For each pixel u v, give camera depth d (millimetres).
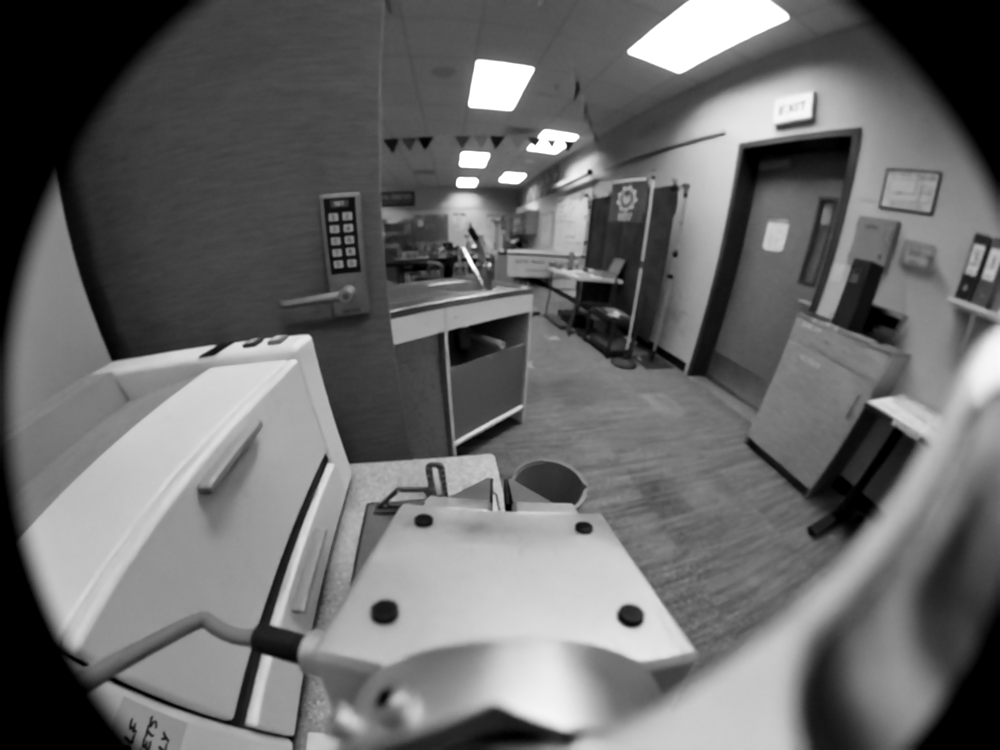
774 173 1665
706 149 2050
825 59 851
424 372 1212
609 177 3722
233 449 165
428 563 70
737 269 2251
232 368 258
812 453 1305
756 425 1693
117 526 86
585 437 1823
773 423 1564
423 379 1221
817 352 1250
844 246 1210
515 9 1252
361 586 57
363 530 360
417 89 2398
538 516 102
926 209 710
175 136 238
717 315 2480
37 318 146
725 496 1398
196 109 234
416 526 87
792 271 1744
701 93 1877
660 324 2816
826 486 1386
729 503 1354
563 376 2578
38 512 71
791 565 1005
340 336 534
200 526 130
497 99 2733
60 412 143
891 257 957
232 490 167
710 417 2109
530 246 8149
